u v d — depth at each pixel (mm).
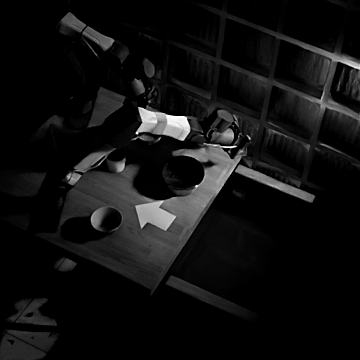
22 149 2530
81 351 2807
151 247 2321
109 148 2249
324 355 2957
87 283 3000
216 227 2783
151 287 2217
